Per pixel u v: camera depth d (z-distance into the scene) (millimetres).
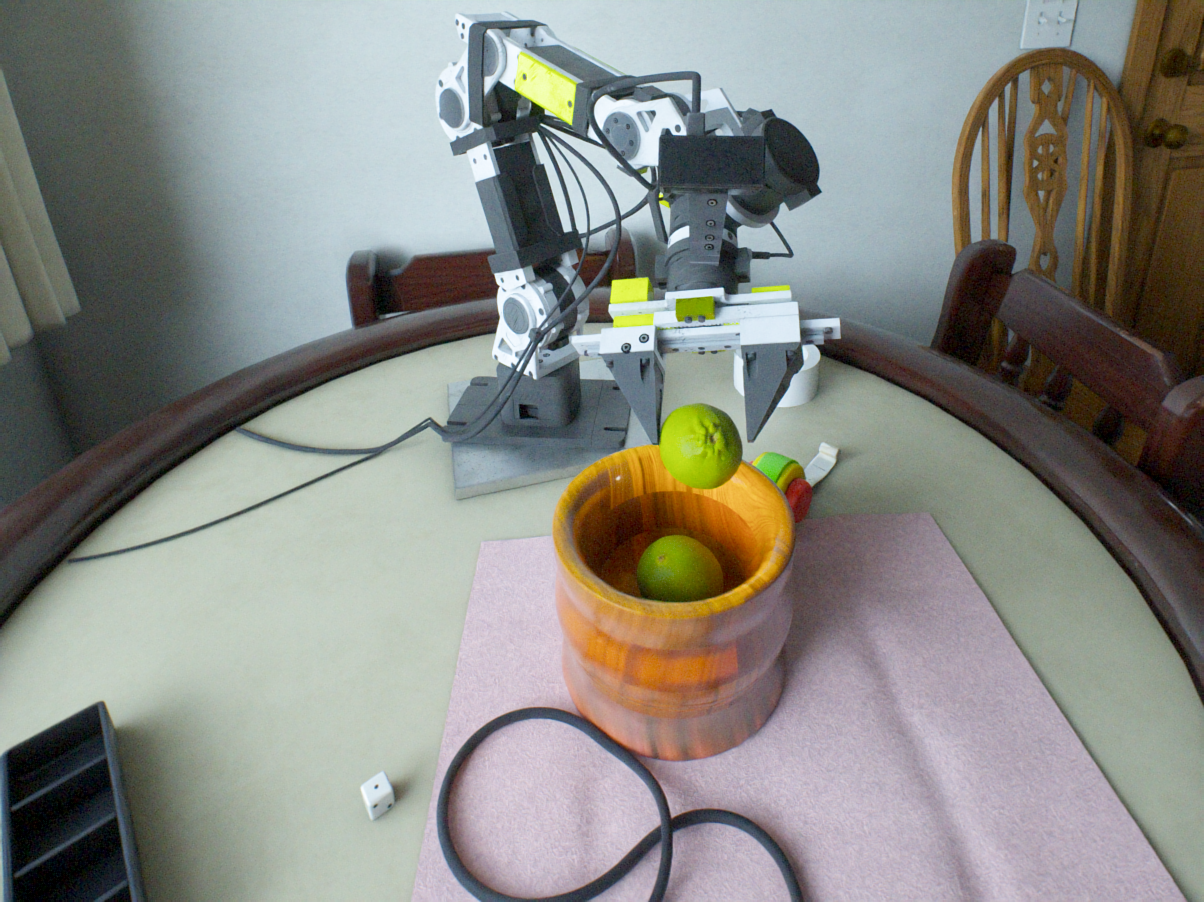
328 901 400
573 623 473
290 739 488
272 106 1093
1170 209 1628
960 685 511
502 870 409
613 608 433
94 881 409
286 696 518
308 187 1145
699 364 969
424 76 1133
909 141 1390
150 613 592
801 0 1243
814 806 437
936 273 1513
